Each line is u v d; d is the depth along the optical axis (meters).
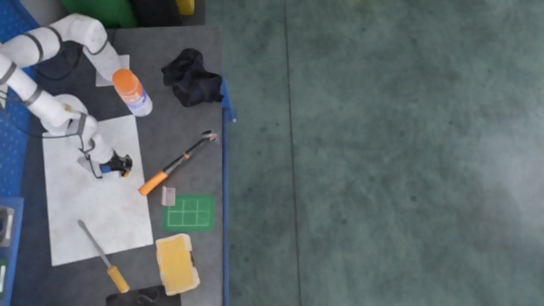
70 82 1.906
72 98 1.824
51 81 1.909
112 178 1.615
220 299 1.632
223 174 2.469
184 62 1.898
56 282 1.659
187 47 1.948
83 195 1.753
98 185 1.764
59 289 1.651
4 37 1.697
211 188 1.757
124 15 2.167
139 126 1.840
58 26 1.540
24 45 1.394
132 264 1.674
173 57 1.934
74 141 1.433
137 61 1.931
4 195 1.660
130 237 1.701
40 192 1.763
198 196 1.745
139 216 1.724
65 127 1.781
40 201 1.752
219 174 1.774
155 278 1.658
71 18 1.600
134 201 1.742
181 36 1.965
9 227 1.356
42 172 1.788
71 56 1.944
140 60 1.932
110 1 1.981
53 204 1.744
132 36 1.969
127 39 1.965
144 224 1.715
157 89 1.890
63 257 1.682
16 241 1.366
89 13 2.020
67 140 1.438
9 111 1.711
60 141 1.822
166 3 2.243
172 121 1.845
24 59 1.399
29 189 1.767
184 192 1.754
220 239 1.697
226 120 2.566
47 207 1.744
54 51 1.479
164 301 1.629
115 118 1.849
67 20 1.587
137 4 2.243
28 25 1.871
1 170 1.647
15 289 1.654
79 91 1.892
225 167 2.481
